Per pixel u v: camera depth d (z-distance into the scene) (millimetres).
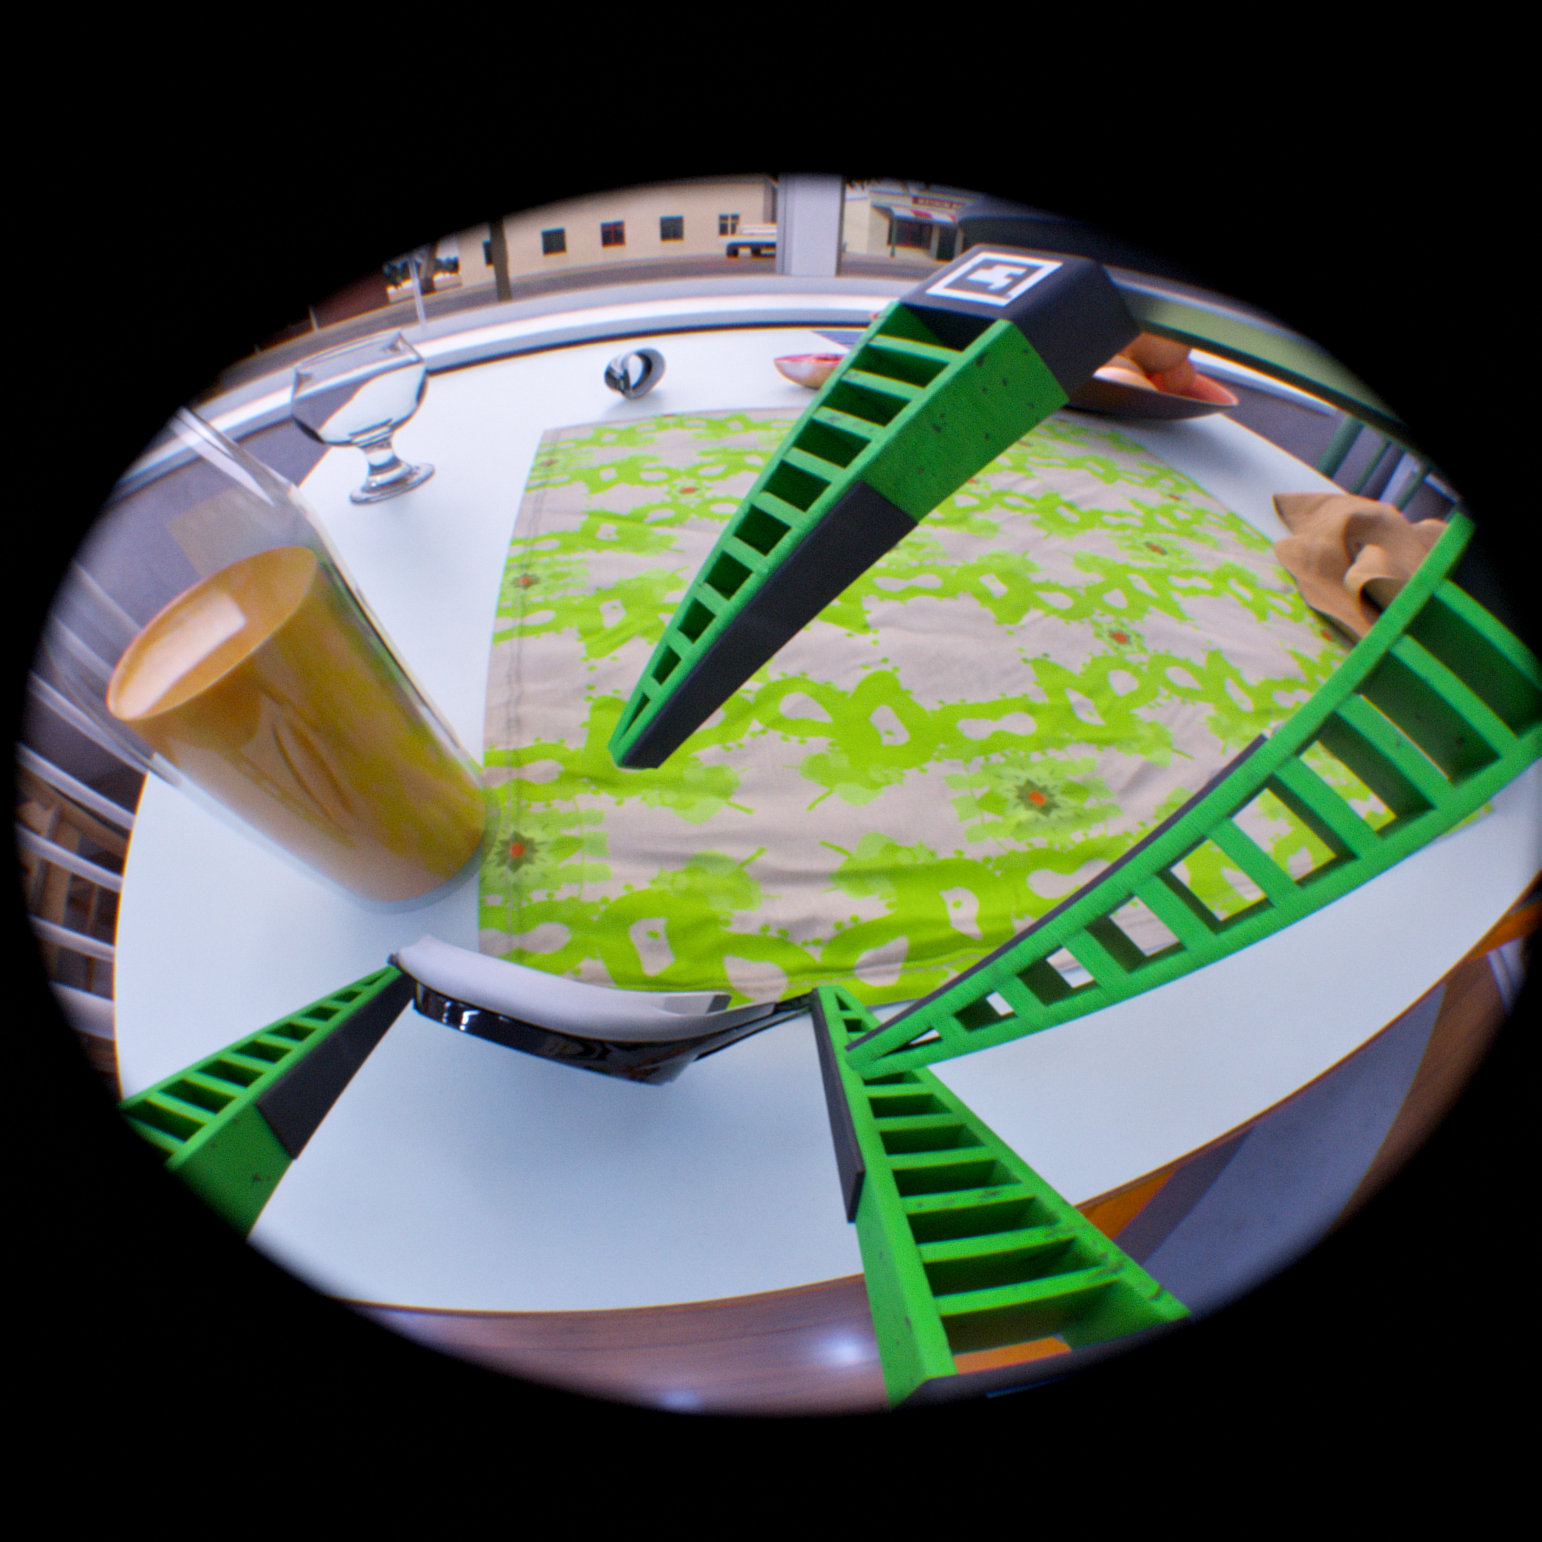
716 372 364
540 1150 105
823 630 188
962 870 144
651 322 459
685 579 203
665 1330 531
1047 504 247
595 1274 88
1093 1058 118
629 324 455
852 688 175
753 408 307
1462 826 153
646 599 196
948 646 186
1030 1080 116
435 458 283
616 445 274
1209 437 364
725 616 84
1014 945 59
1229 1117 107
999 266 57
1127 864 52
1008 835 149
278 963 124
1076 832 150
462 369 459
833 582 85
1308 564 233
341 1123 102
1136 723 171
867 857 145
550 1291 85
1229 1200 440
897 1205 54
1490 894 136
